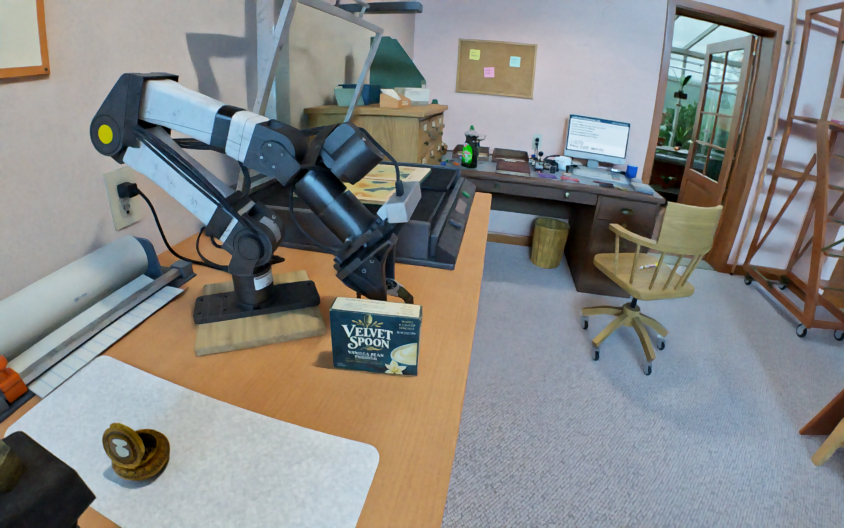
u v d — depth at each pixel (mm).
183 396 395
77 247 546
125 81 385
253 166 453
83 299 474
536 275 2701
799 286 2362
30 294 397
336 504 299
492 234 3215
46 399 344
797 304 2333
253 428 369
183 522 258
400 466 345
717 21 2215
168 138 473
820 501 915
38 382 360
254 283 529
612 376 1715
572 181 2206
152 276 645
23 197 431
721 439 1286
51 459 108
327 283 675
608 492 1136
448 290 671
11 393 319
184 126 435
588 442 1356
